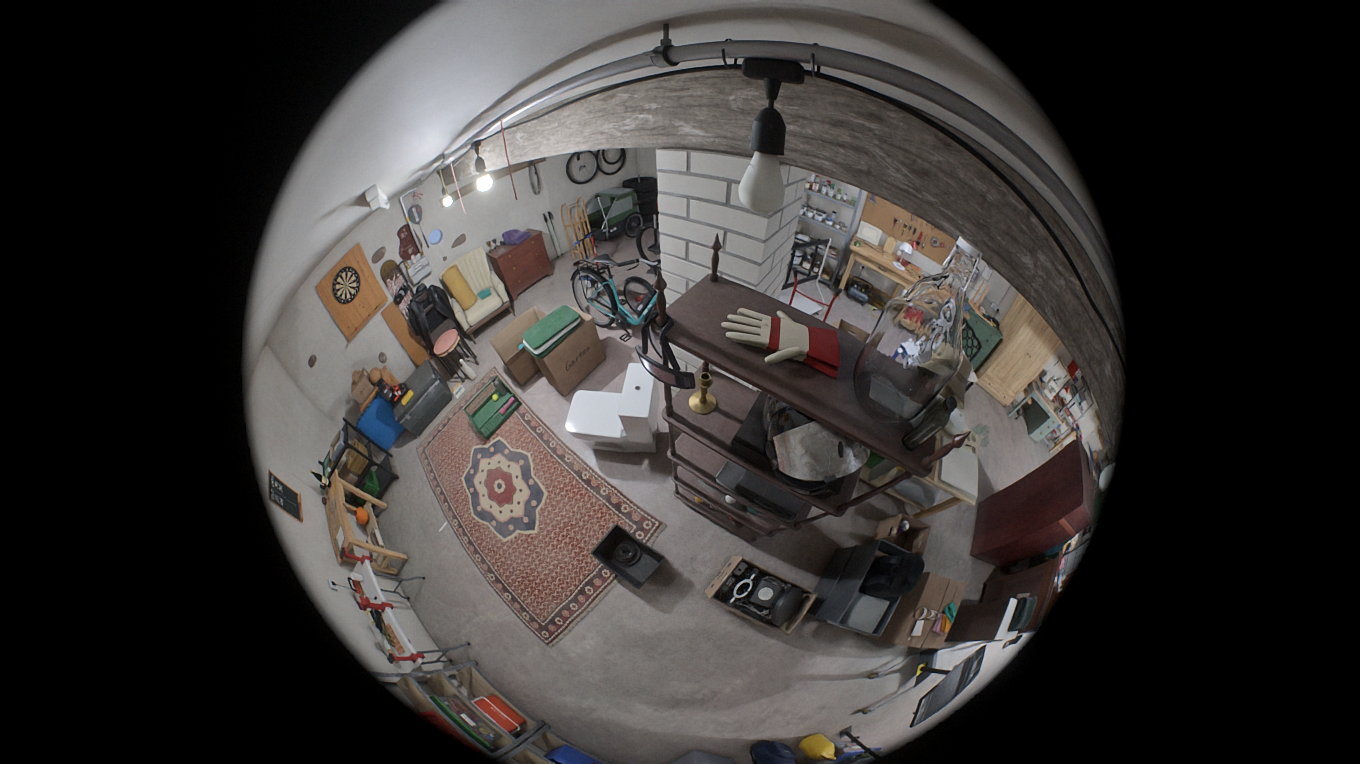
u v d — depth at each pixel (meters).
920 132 0.238
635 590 1.453
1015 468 1.520
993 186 0.183
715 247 0.626
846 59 0.094
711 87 0.417
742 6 0.079
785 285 2.804
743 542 1.695
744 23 0.120
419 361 2.616
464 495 1.748
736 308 0.638
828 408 0.467
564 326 2.085
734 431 0.869
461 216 2.392
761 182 0.263
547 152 0.849
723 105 0.448
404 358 2.437
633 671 0.982
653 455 2.151
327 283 0.910
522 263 3.297
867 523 1.669
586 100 0.579
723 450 0.828
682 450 1.218
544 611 1.236
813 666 0.909
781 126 0.207
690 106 0.486
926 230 2.357
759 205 0.285
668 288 1.024
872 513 1.718
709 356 0.545
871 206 2.726
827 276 3.673
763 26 0.120
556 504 1.834
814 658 0.963
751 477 1.047
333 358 1.266
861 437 0.425
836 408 0.467
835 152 0.403
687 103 0.482
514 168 2.607
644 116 0.565
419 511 1.520
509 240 3.011
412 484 1.678
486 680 0.544
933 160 0.262
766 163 0.248
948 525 1.440
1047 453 1.357
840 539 1.623
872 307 3.407
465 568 1.311
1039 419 1.544
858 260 2.937
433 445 2.007
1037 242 0.150
